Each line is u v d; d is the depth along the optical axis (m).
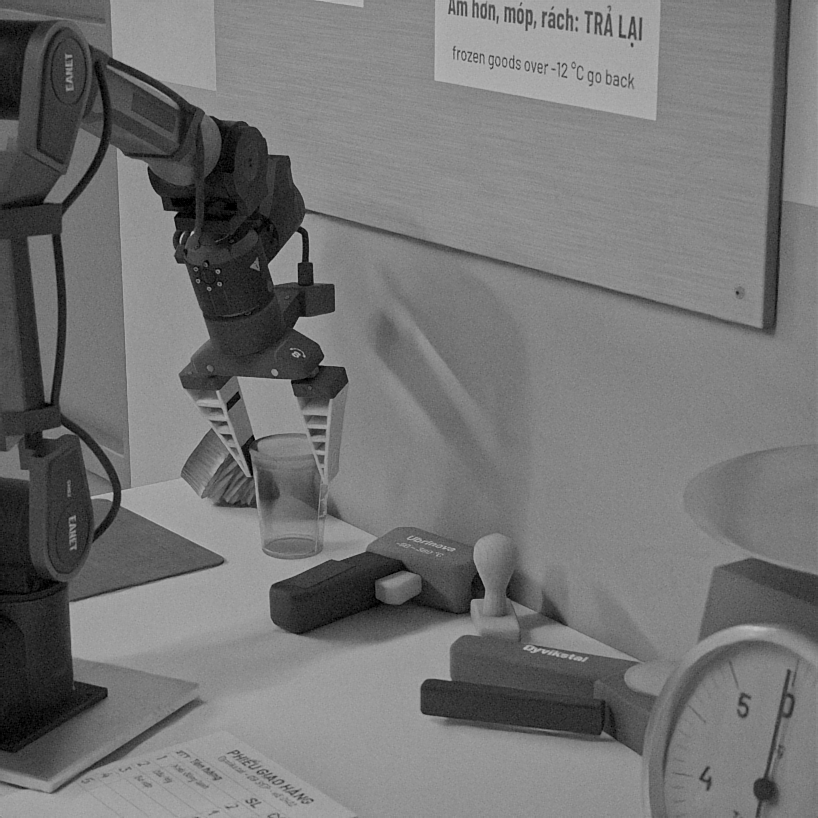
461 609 1.517
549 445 1.487
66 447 1.276
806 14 1.217
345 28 1.592
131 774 1.261
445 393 1.583
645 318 1.379
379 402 1.661
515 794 1.239
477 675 1.380
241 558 1.642
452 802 1.230
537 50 1.406
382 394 1.655
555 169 1.412
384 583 1.512
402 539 1.561
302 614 1.478
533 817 1.211
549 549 1.507
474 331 1.539
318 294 1.619
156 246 1.928
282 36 1.668
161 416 1.976
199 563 1.624
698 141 1.292
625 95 1.340
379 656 1.447
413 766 1.277
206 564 1.621
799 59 1.228
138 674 1.386
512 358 1.506
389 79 1.555
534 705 1.309
